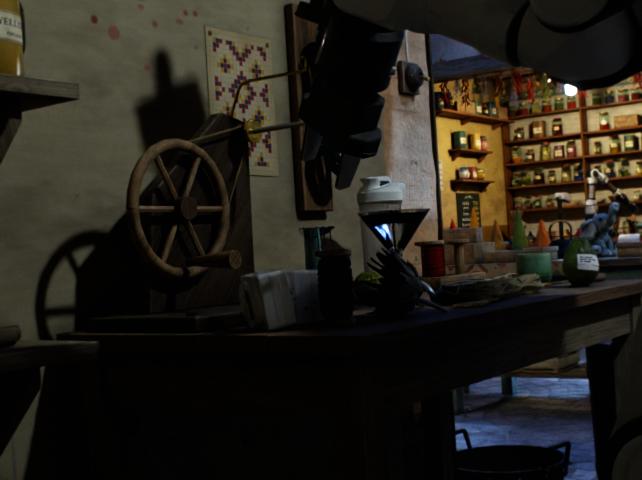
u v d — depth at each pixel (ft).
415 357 4.127
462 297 5.062
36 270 4.689
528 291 5.614
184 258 4.868
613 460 3.736
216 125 5.116
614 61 3.048
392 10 3.313
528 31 3.016
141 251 4.552
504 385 18.414
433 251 6.731
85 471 4.720
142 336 4.358
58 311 4.782
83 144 4.969
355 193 6.964
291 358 3.976
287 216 6.311
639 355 3.768
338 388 3.808
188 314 4.327
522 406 17.029
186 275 4.756
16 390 4.013
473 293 5.050
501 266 15.811
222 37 5.883
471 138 31.768
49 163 4.787
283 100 6.345
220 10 5.889
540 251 15.614
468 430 15.163
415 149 7.719
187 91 5.617
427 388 4.194
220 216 5.015
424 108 7.881
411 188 7.626
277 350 3.900
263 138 6.148
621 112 32.037
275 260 6.186
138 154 5.278
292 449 6.217
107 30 5.142
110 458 4.657
